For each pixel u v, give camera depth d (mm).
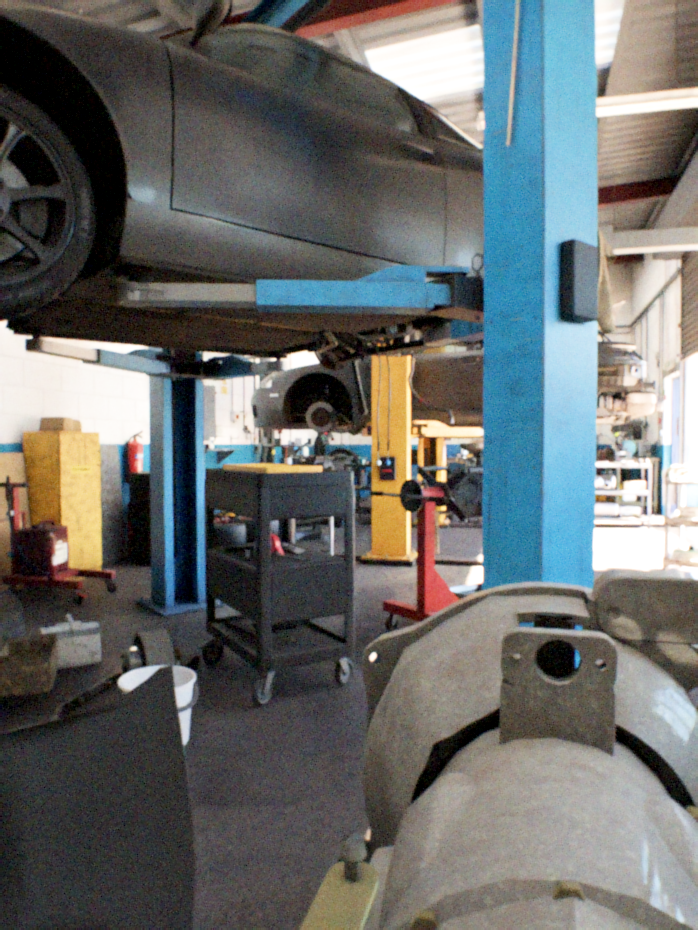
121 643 3591
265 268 2217
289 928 1446
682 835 353
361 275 2461
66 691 2874
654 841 343
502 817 356
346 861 279
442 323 2897
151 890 1108
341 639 2997
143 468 6839
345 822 1874
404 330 4118
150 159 1892
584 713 442
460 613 614
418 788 528
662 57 6054
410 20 5329
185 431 4587
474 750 475
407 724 539
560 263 2000
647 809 377
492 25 2070
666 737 467
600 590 549
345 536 2871
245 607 2816
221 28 2251
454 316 2233
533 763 413
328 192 2317
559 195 1988
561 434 2029
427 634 623
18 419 5115
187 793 1143
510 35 2016
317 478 2786
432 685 541
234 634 3117
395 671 581
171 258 2009
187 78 1970
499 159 2069
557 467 2021
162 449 4252
